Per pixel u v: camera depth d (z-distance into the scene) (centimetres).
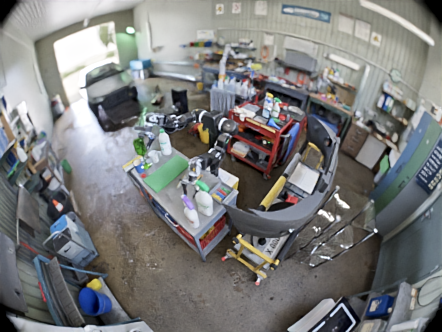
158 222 184.3
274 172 245.4
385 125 216.3
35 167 133.6
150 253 155.6
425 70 78.0
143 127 91.1
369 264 126.3
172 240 169.4
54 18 149.0
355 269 127.7
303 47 251.6
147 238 168.3
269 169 212.5
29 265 48.7
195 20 368.3
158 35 496.9
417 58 82.0
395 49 115.4
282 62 286.7
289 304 115.5
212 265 151.2
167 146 136.7
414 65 97.0
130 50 628.4
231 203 119.7
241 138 216.1
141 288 125.1
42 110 287.5
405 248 82.4
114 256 145.7
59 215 141.5
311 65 250.6
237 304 120.6
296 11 209.2
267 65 342.8
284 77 333.2
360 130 229.2
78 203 189.8
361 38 158.7
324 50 231.8
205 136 280.0
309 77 292.2
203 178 124.8
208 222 99.8
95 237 157.8
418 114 113.7
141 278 133.3
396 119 188.3
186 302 120.6
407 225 98.2
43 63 292.7
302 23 219.1
